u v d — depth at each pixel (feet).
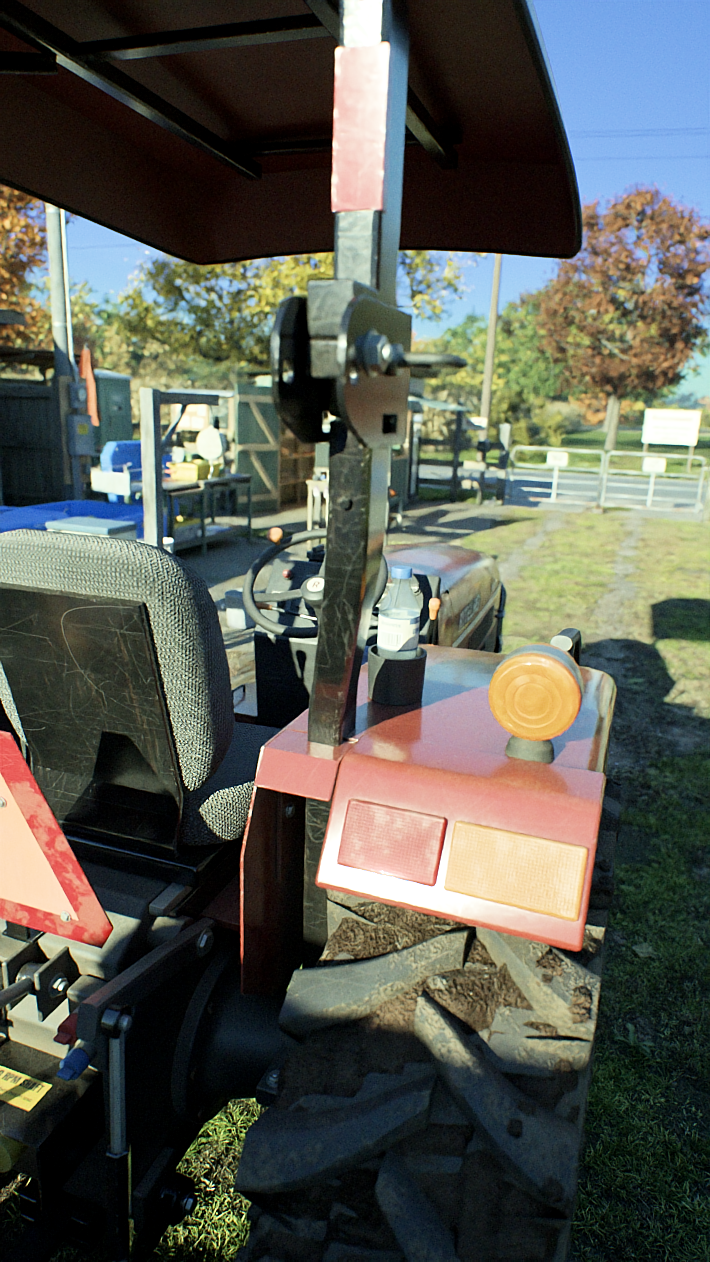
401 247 7.228
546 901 3.039
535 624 22.757
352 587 2.959
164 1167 4.543
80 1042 4.081
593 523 44.364
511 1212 2.818
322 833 3.780
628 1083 7.269
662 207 126.832
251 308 86.163
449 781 3.302
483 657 5.154
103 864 4.641
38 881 3.795
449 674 4.645
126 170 6.657
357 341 2.410
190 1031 4.660
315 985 3.251
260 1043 4.770
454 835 3.197
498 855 3.129
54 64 4.645
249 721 8.925
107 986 3.562
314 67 5.236
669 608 25.420
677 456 46.887
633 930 9.440
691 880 10.451
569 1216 2.716
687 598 26.714
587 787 3.257
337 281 2.452
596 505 49.254
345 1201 2.952
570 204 6.430
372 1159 2.985
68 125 5.962
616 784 4.540
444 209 6.941
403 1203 2.800
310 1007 3.202
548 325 125.124
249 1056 4.746
